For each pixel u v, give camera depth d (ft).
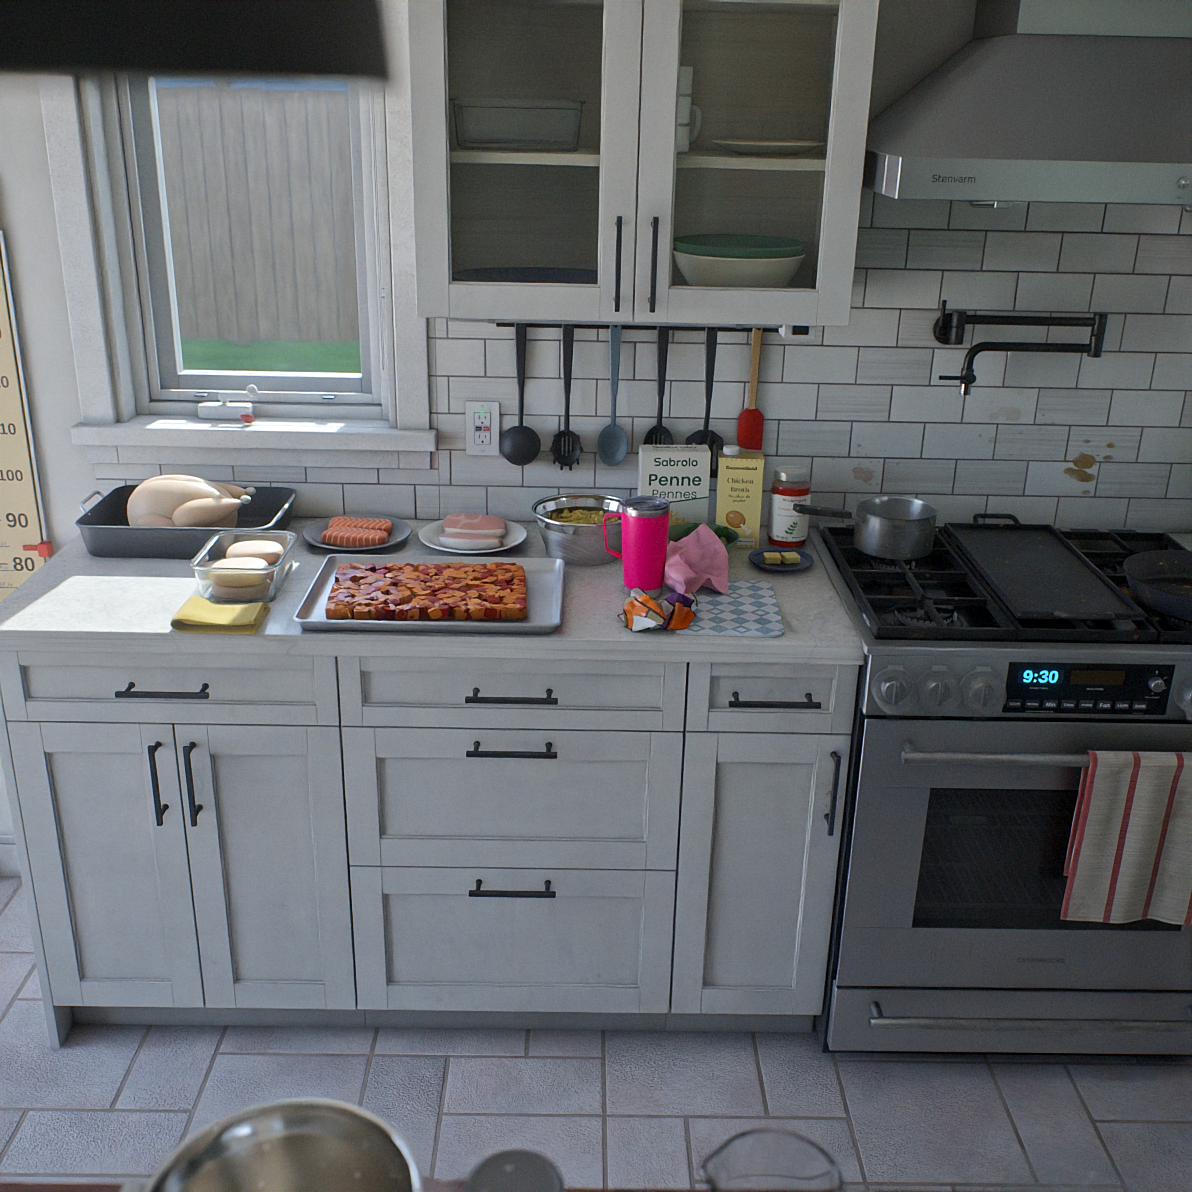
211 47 0.872
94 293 8.363
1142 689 7.152
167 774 7.506
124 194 8.410
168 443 8.644
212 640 7.074
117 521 8.718
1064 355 8.589
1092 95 6.842
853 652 7.131
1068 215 8.255
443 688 7.343
